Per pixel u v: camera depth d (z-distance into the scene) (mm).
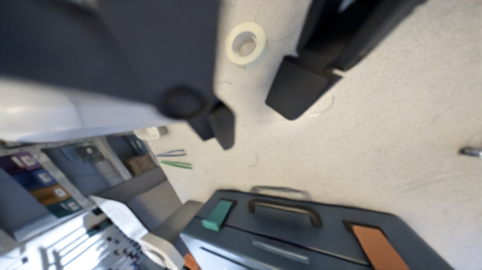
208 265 213
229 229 188
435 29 102
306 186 211
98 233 1244
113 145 1535
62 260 1111
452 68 107
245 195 262
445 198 147
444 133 125
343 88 139
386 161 153
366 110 140
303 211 169
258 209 218
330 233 160
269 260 142
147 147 1560
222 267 191
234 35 142
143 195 508
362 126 147
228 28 157
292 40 138
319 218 167
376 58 121
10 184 951
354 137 155
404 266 114
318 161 185
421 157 139
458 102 113
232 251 158
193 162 301
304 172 201
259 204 196
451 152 129
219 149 250
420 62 112
